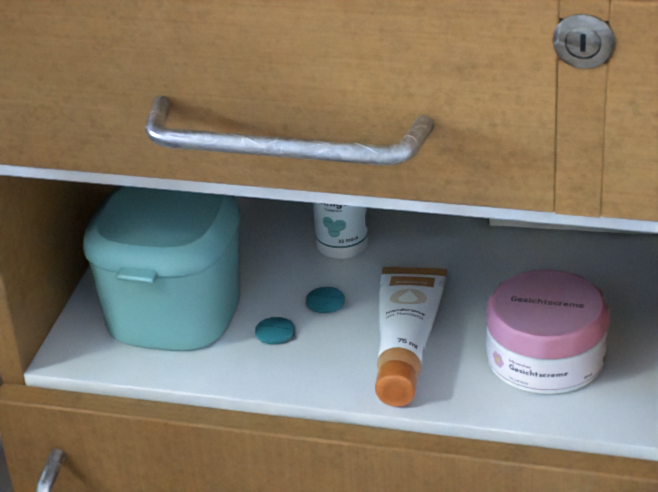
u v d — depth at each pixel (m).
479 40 0.794
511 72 0.800
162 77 0.850
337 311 1.062
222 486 1.015
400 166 0.847
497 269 1.089
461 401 0.984
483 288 1.073
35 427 1.024
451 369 1.009
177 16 0.827
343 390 0.998
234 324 1.057
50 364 1.035
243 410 1.001
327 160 0.811
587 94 0.797
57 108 0.878
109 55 0.850
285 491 1.004
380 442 0.968
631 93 0.791
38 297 1.041
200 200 1.033
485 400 0.984
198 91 0.850
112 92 0.863
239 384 1.009
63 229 1.070
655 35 0.771
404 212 1.149
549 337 0.962
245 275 1.099
